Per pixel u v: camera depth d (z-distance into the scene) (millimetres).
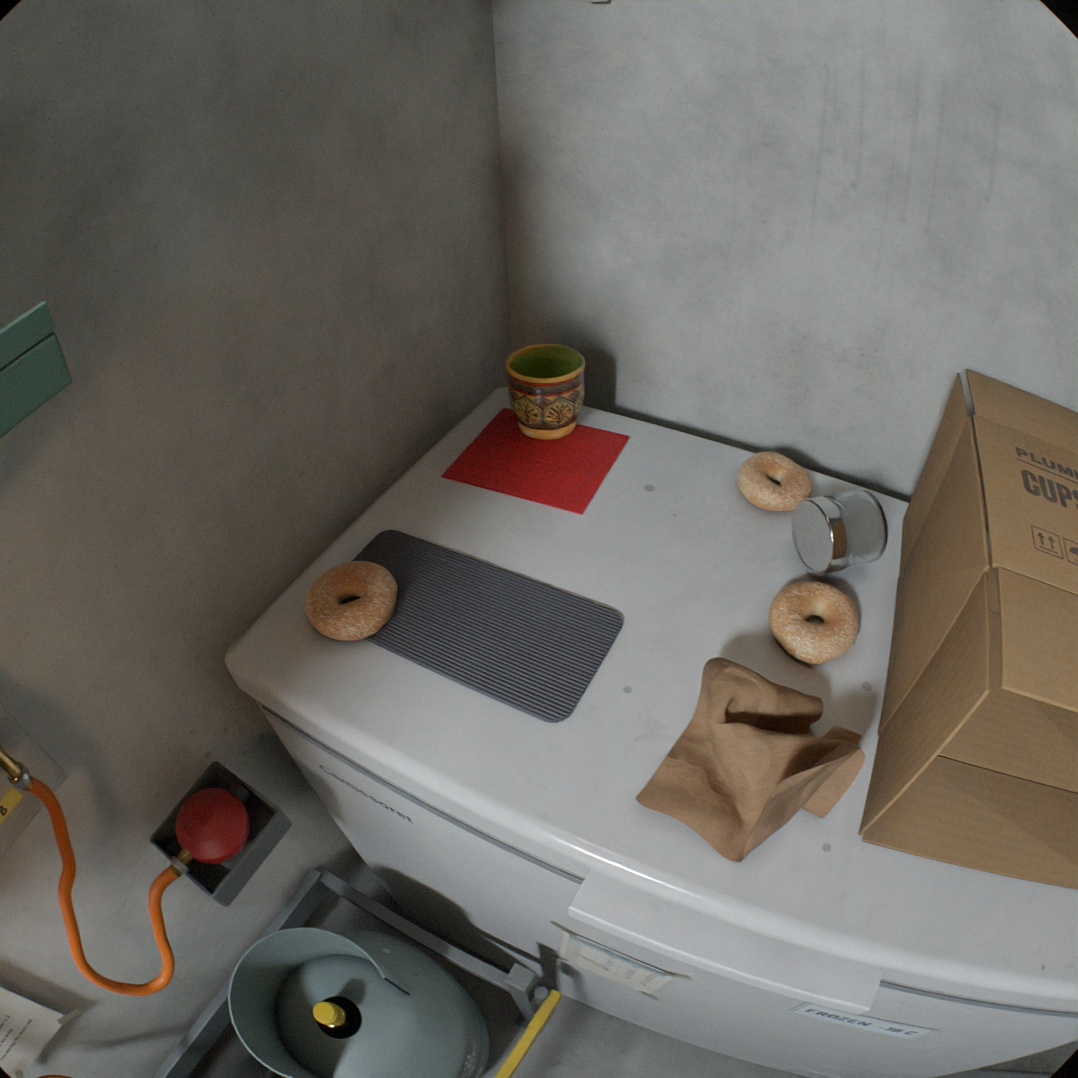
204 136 394
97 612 456
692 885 405
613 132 667
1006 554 337
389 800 580
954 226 535
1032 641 287
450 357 817
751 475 682
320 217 542
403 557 646
